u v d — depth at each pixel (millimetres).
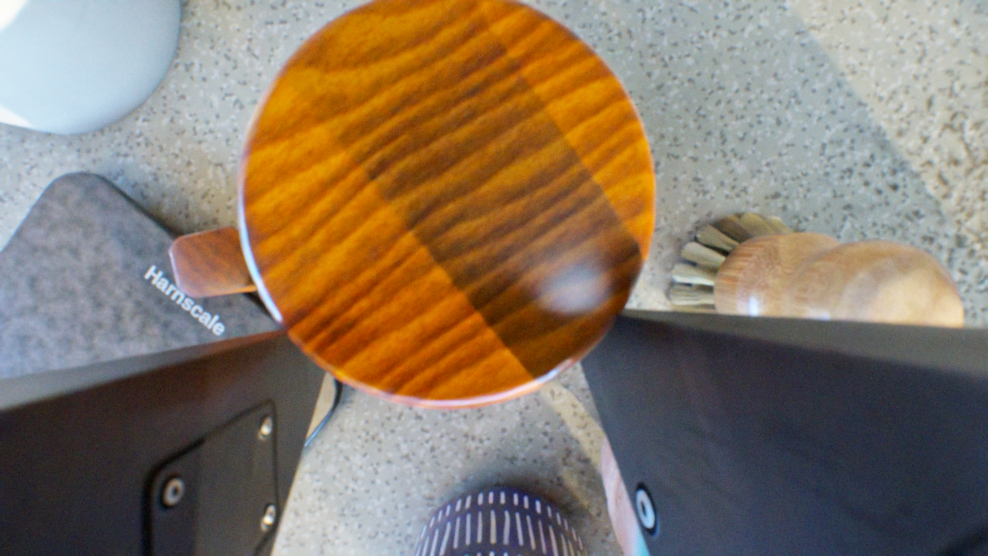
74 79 182
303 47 81
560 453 206
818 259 128
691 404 57
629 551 133
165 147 206
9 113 188
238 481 63
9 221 211
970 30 191
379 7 80
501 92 80
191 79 205
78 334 193
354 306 83
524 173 80
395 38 80
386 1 80
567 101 80
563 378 204
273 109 82
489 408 206
